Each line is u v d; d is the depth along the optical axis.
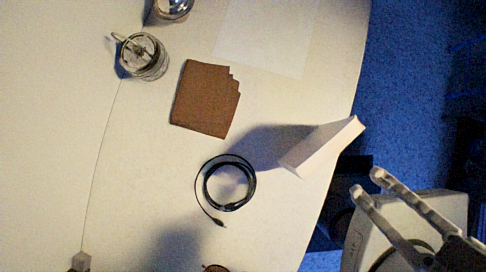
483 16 1.363
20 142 0.284
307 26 0.553
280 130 0.541
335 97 0.546
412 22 1.346
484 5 1.367
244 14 0.552
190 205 0.529
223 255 0.525
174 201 0.529
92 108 0.457
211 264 0.523
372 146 1.301
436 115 1.318
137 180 0.530
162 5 0.470
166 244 0.524
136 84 0.540
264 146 0.538
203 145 0.536
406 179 1.295
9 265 0.315
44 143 0.336
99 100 0.475
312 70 0.548
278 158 0.538
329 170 0.538
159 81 0.541
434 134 1.312
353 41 0.554
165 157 0.533
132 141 0.534
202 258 0.523
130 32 0.503
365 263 0.422
